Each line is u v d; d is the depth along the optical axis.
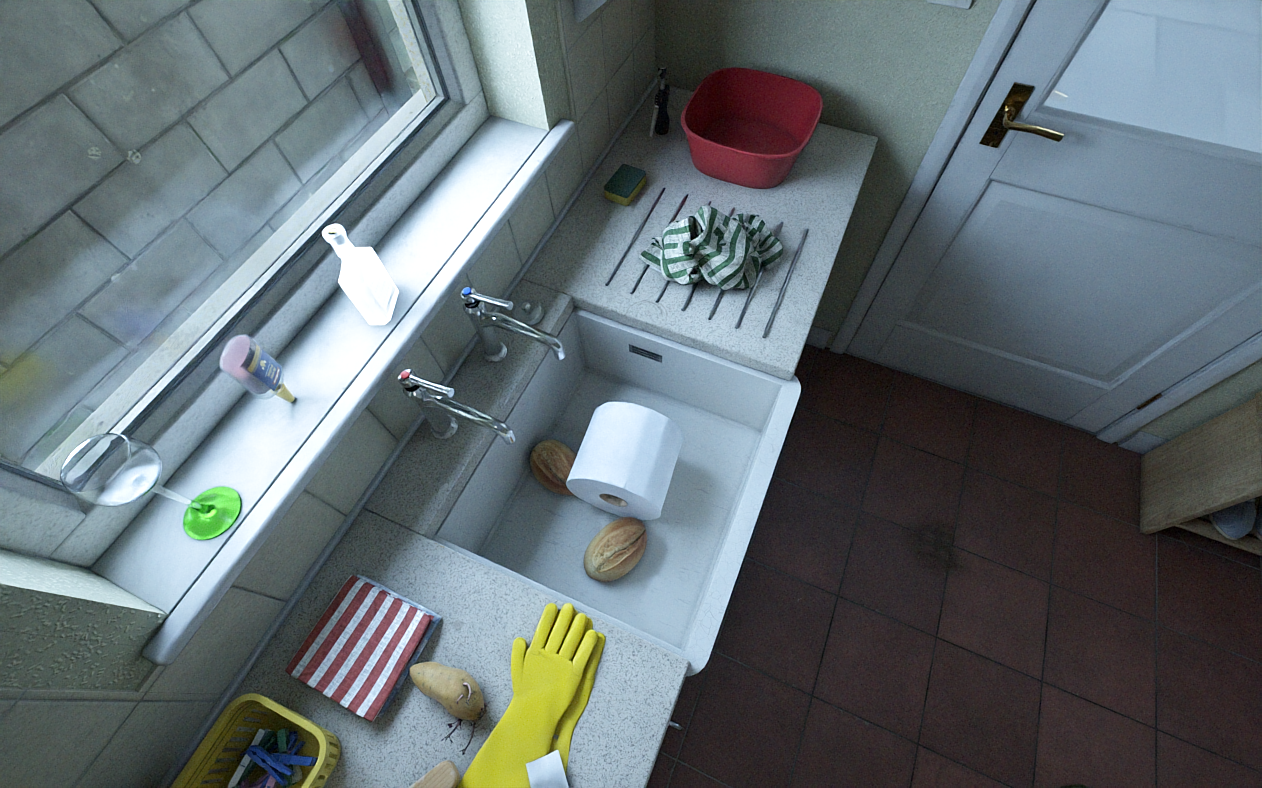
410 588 0.891
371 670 0.812
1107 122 1.207
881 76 1.301
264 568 0.803
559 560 1.160
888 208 1.575
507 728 0.783
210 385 0.782
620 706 0.808
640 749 0.782
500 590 0.888
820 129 1.415
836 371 2.122
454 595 0.885
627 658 0.838
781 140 1.391
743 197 1.302
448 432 1.012
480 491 1.074
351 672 0.812
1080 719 1.566
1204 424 1.712
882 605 1.718
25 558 0.630
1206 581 1.737
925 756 1.530
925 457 1.949
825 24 1.259
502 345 1.102
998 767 1.515
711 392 1.238
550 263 1.214
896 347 2.025
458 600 0.881
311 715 0.808
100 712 0.643
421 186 1.032
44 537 0.655
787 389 1.100
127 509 0.734
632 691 0.817
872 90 1.334
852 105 1.381
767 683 1.621
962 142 1.350
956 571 1.763
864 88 1.337
